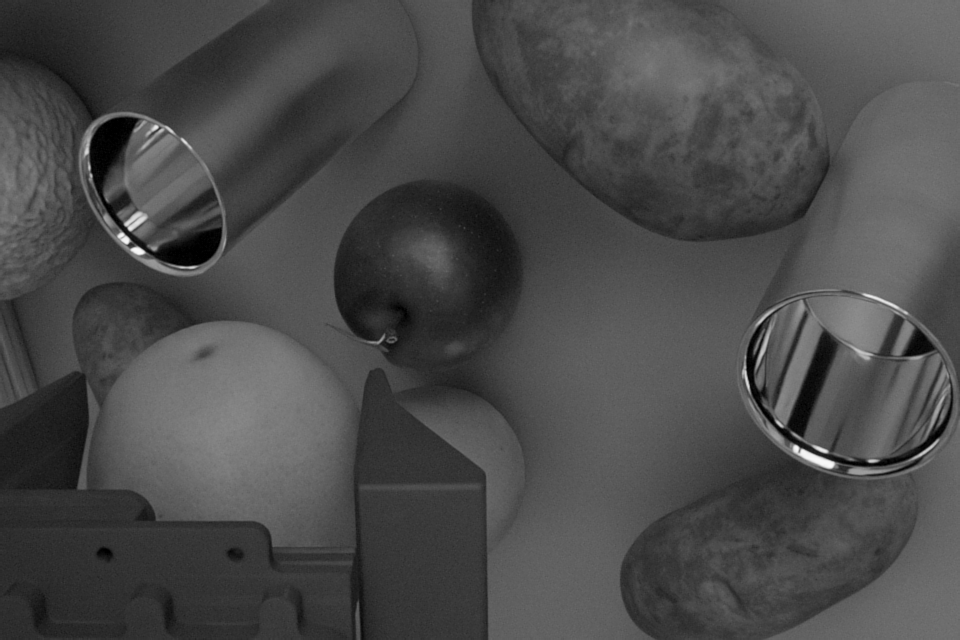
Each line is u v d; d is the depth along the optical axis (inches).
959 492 15.72
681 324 16.29
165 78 13.41
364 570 8.40
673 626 16.12
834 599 15.25
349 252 15.53
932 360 11.95
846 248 10.73
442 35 15.57
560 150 13.22
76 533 7.62
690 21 12.70
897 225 10.92
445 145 16.45
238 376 10.59
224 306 20.09
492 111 15.84
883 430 11.43
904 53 13.10
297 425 10.60
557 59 12.79
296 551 8.00
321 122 14.20
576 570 19.70
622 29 12.67
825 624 17.96
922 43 12.95
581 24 12.75
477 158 16.34
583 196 15.92
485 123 15.99
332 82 14.36
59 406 10.64
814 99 13.02
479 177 16.49
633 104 12.59
